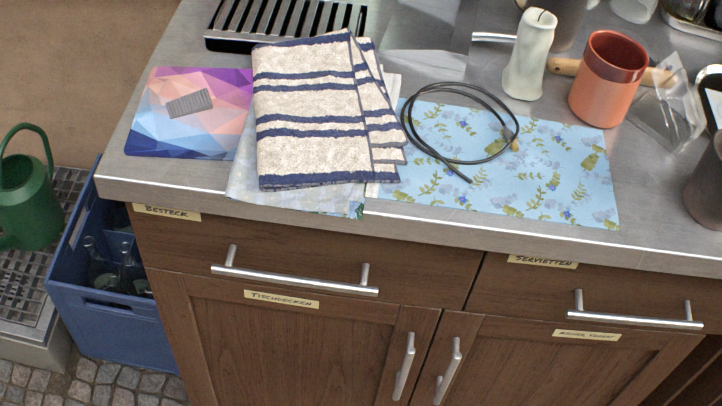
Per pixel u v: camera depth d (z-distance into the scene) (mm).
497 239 721
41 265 1494
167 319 986
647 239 719
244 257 833
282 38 841
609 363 974
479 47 907
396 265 812
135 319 1312
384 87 813
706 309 827
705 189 710
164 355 1430
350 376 1078
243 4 884
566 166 777
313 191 716
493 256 779
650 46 964
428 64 873
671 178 784
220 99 795
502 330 907
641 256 719
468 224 712
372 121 768
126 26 1324
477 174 756
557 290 820
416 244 776
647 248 712
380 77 821
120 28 1329
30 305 1541
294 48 814
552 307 851
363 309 898
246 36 839
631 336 895
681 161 806
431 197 729
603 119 810
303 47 815
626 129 832
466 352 964
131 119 769
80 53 1389
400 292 856
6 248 1423
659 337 892
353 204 713
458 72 868
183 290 913
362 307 894
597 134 818
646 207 750
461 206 724
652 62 937
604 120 811
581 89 805
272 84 778
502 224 715
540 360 980
